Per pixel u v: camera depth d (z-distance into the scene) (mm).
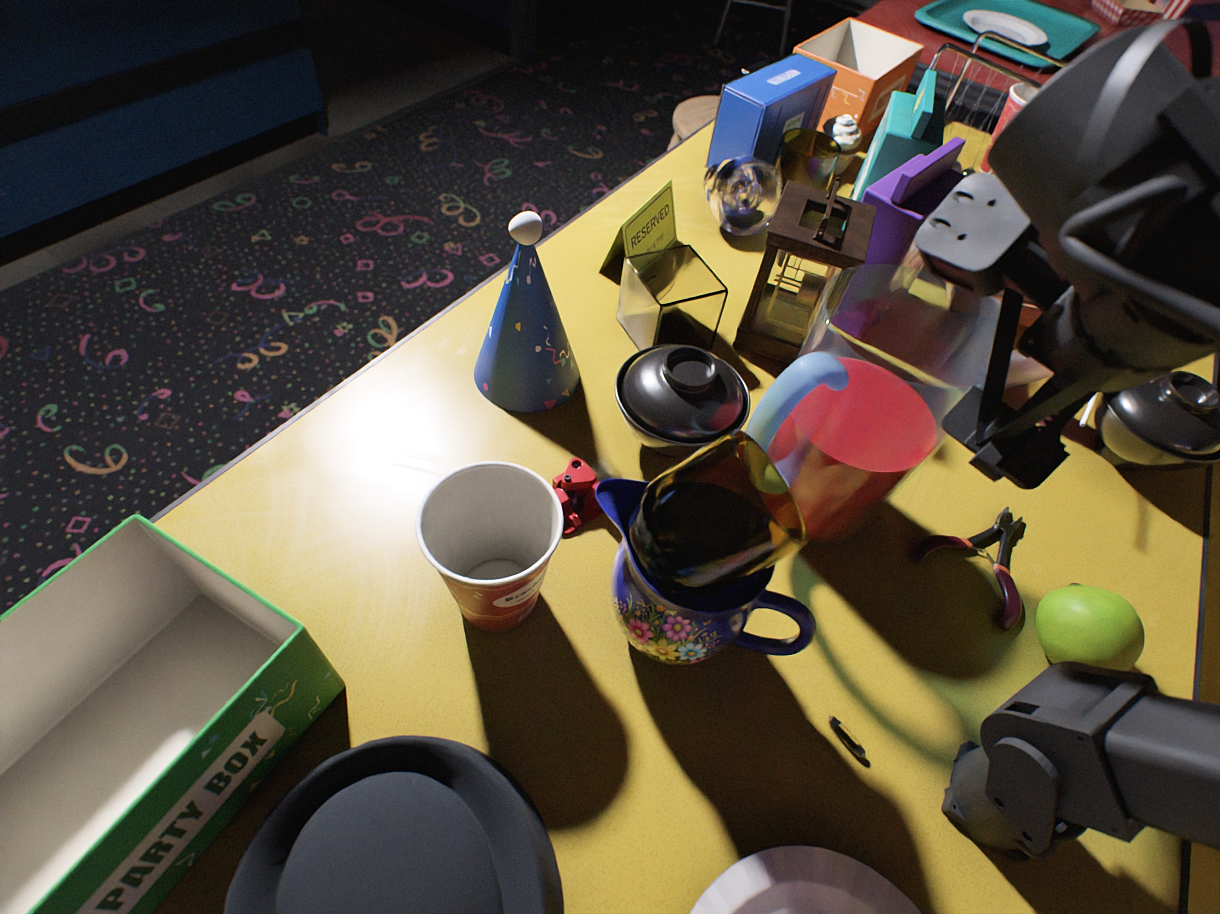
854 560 537
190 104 1787
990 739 367
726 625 390
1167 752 289
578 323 675
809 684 468
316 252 1838
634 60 2883
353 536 497
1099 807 320
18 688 362
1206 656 857
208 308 1656
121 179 1737
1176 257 221
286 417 1477
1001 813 368
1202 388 589
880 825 417
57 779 378
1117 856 422
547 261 732
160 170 1807
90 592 375
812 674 473
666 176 874
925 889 398
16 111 1476
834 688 469
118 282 1675
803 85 834
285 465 529
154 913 349
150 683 415
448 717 426
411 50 2685
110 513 1285
